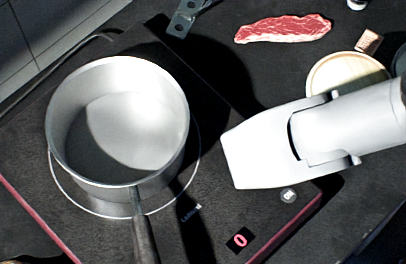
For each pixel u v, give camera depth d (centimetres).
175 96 94.3
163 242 93.4
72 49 108.6
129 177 96.2
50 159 97.7
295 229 100.5
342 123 74.4
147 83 97.6
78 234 93.8
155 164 96.9
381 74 95.1
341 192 102.6
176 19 112.6
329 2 114.3
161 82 95.1
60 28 105.2
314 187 96.3
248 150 78.7
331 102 76.6
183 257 92.7
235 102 107.8
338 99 76.2
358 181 103.2
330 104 76.3
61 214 94.8
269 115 77.7
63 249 94.2
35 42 103.1
